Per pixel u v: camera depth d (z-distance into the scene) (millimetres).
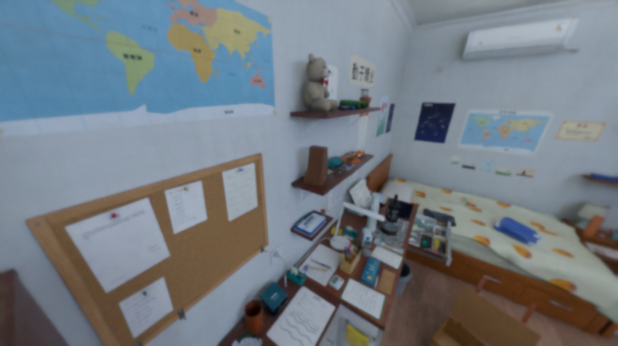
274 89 817
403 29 2269
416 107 2838
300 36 875
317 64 836
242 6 623
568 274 1562
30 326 316
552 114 2128
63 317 442
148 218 527
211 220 692
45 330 363
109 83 419
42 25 338
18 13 317
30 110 347
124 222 486
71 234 414
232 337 887
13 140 340
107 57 408
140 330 575
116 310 514
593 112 1973
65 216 398
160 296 601
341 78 1283
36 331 327
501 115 2358
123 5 411
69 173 401
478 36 2136
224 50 607
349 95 1445
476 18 2200
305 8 861
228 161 710
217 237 730
